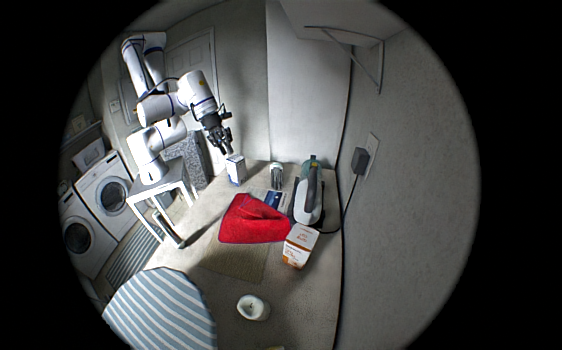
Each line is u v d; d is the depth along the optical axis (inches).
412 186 5.63
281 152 30.00
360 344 4.48
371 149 11.59
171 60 47.29
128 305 5.31
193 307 6.86
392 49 5.33
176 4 18.34
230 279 12.48
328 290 11.15
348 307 8.79
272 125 26.89
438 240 3.00
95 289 21.94
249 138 66.88
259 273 12.96
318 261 13.80
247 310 7.27
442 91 2.44
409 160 6.04
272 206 20.49
